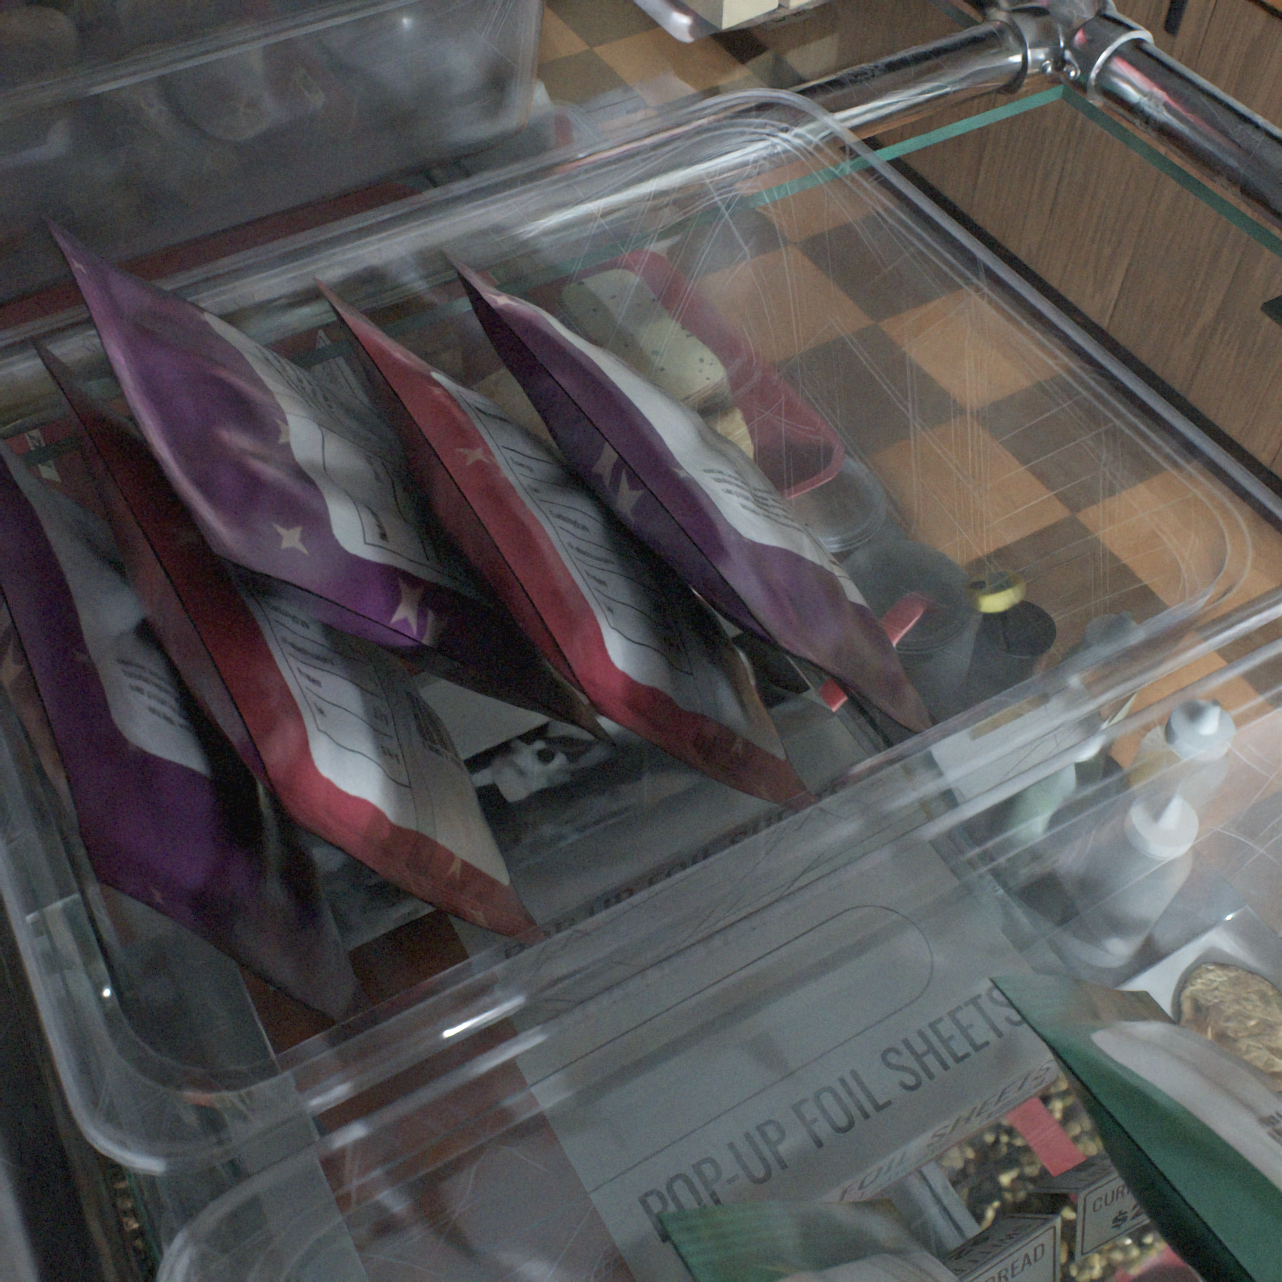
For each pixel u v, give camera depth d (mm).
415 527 383
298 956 357
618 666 337
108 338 345
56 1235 334
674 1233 244
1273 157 601
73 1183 346
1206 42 2266
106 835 286
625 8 3695
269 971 336
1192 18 2272
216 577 336
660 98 3433
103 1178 358
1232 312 2439
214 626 322
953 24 2781
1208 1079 283
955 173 2957
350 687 349
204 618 324
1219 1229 253
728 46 3539
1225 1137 266
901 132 3065
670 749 344
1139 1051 282
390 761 349
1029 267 2868
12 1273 325
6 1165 341
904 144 3072
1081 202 2660
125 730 313
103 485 355
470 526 358
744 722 398
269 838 355
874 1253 294
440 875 358
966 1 722
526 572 344
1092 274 2711
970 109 2836
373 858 320
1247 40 2197
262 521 325
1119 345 2718
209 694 316
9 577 327
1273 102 2199
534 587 340
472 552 359
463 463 368
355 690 351
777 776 410
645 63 3531
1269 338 2390
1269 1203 256
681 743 361
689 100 3425
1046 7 672
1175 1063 282
